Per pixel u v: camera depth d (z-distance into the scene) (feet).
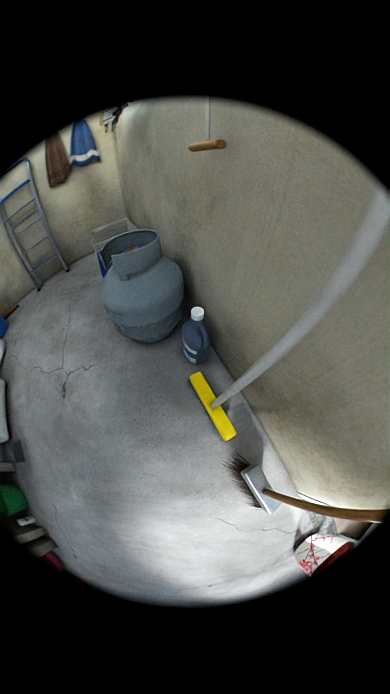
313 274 0.606
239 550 0.964
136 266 1.439
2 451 1.324
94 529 1.077
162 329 2.171
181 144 0.550
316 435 0.964
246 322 1.434
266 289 1.007
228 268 1.279
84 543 0.806
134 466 1.756
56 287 3.513
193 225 1.350
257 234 0.793
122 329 2.094
